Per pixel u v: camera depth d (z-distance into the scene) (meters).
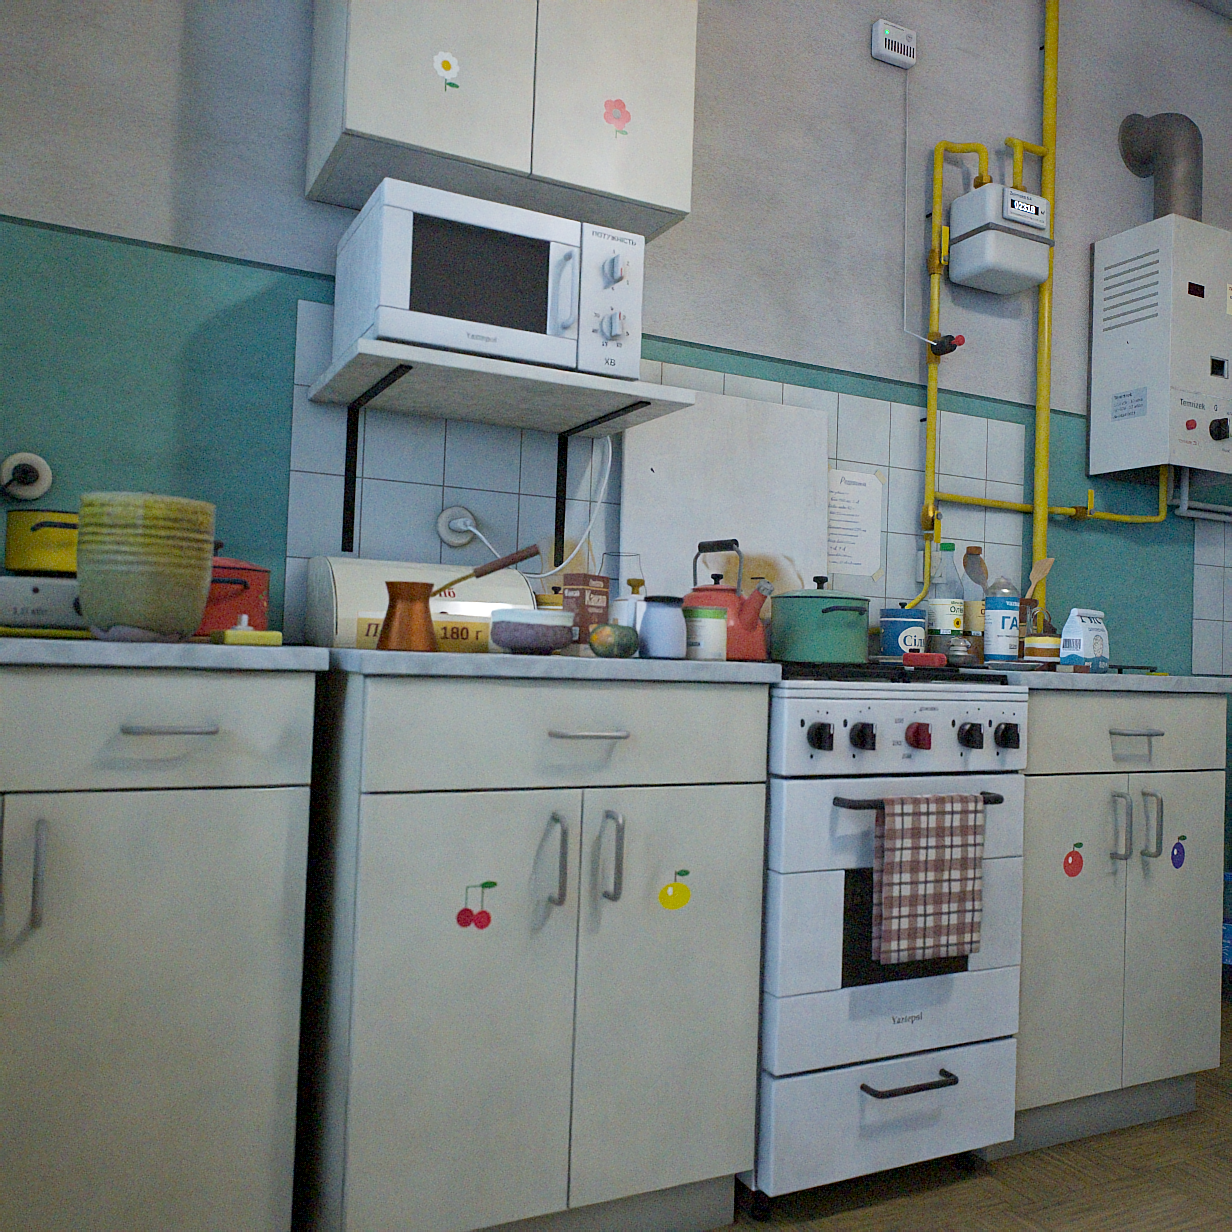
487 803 1.431
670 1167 1.549
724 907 1.595
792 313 2.378
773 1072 1.604
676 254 2.247
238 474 1.852
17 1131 1.259
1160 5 2.941
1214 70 3.041
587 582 1.635
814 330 2.405
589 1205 1.546
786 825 1.612
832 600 2.058
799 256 2.389
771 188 2.357
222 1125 1.360
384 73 1.667
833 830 1.651
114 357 1.767
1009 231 2.466
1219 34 3.053
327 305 1.919
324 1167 1.445
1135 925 1.994
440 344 1.656
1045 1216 1.708
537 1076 1.458
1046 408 2.650
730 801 1.601
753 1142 1.613
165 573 1.311
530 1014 1.455
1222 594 3.024
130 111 1.783
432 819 1.397
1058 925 1.905
